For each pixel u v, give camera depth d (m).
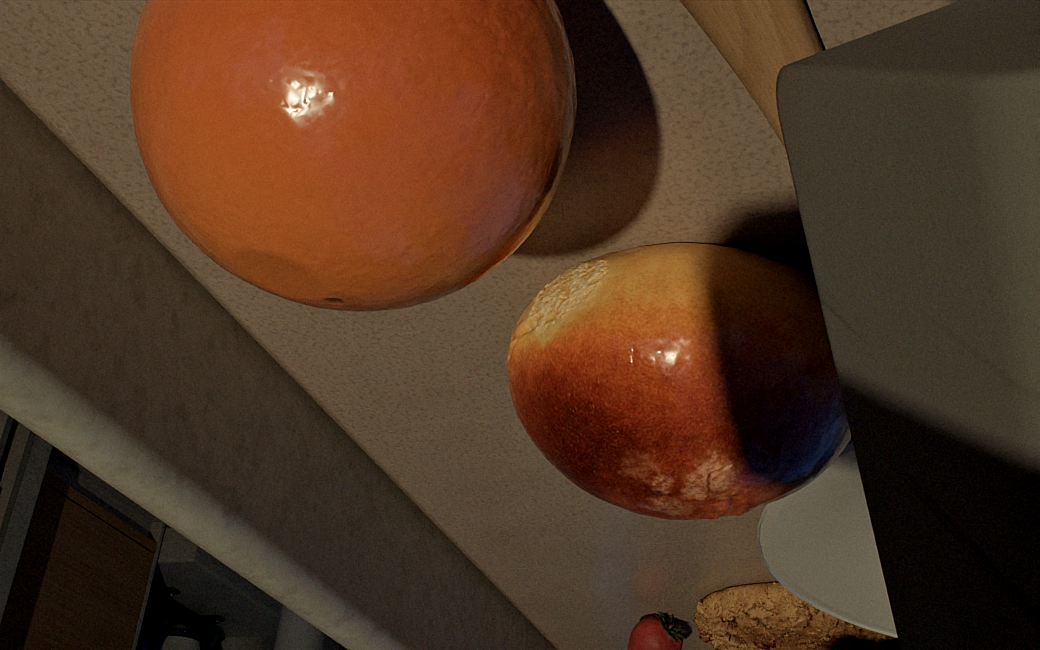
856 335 0.077
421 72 0.193
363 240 0.202
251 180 0.197
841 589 0.501
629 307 0.314
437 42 0.194
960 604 0.076
